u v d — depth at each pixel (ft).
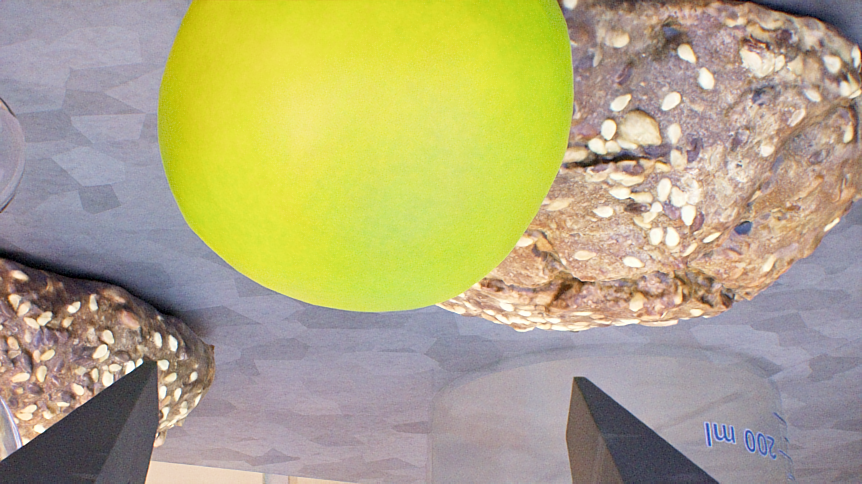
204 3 0.985
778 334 1.761
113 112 1.291
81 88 1.256
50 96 1.267
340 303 1.025
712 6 1.143
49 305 1.525
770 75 1.154
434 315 1.693
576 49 1.124
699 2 1.145
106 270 1.573
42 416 1.570
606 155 1.169
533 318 1.319
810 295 1.662
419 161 0.951
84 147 1.344
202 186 0.991
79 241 1.511
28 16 1.163
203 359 1.670
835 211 1.269
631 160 1.166
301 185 0.957
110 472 0.747
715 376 1.879
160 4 1.152
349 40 0.937
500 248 1.018
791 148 1.210
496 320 1.354
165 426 1.683
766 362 1.840
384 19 0.938
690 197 1.187
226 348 1.769
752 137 1.171
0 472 0.721
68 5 1.151
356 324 1.712
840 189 1.252
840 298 1.671
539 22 0.974
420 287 1.008
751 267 1.263
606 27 1.128
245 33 0.955
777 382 1.902
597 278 1.235
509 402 1.950
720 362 1.837
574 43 1.122
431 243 0.981
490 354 1.801
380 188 0.955
